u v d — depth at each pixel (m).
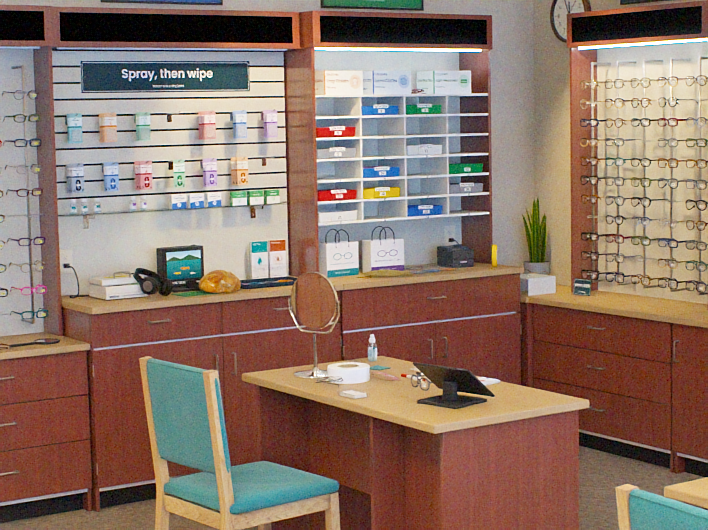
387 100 7.765
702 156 7.401
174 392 4.971
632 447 7.430
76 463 6.567
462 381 5.048
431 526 5.088
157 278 6.922
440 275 7.530
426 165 7.979
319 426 5.801
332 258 7.507
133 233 7.127
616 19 7.550
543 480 5.021
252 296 6.934
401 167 7.705
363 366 5.530
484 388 5.014
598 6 7.986
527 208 8.512
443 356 7.600
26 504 6.529
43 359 6.445
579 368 7.607
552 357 7.775
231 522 4.882
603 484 6.939
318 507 5.122
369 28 7.463
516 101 8.410
